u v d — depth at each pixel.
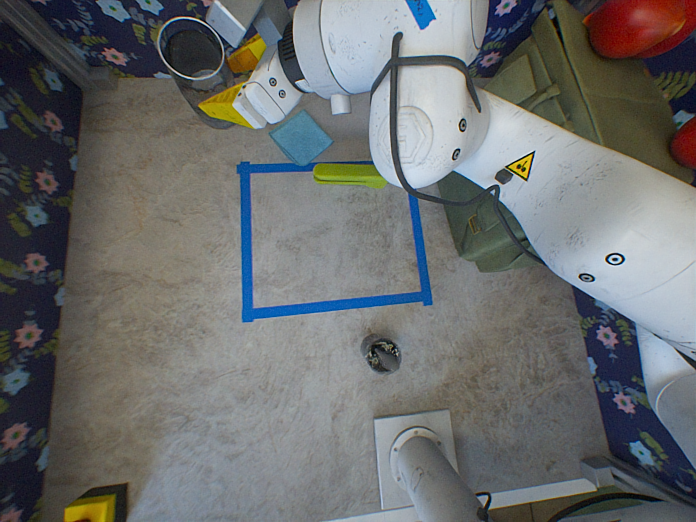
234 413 0.570
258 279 0.625
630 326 0.563
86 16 0.543
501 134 0.245
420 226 0.684
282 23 0.228
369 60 0.195
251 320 0.607
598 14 0.321
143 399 0.560
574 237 0.178
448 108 0.169
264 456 0.560
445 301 0.654
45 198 0.558
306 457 0.567
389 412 0.597
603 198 0.170
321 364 0.603
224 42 0.619
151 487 0.533
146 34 0.587
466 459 0.594
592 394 0.644
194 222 0.636
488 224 0.474
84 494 0.504
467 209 0.580
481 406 0.617
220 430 0.562
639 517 0.233
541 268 0.692
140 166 0.649
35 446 0.509
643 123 0.345
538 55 0.360
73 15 0.539
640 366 0.549
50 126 0.579
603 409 0.630
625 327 0.572
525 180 0.240
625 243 0.153
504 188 0.259
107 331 0.577
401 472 0.527
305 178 0.680
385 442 0.573
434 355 0.628
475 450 0.599
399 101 0.179
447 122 0.171
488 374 0.631
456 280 0.666
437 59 0.160
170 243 0.622
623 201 0.158
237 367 0.587
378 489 0.568
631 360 0.565
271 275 0.629
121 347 0.574
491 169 0.262
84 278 0.592
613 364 0.601
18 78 0.522
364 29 0.182
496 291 0.670
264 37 0.235
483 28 0.183
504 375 0.634
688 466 0.485
